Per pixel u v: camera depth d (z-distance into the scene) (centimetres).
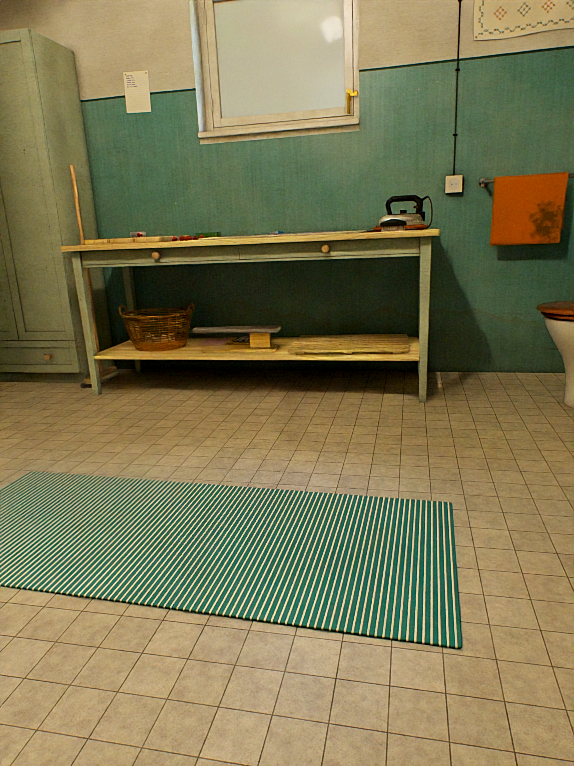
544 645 111.1
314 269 319.4
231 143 310.9
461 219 295.6
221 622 121.8
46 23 315.5
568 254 289.1
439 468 193.3
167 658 112.2
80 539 157.0
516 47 270.2
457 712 96.8
